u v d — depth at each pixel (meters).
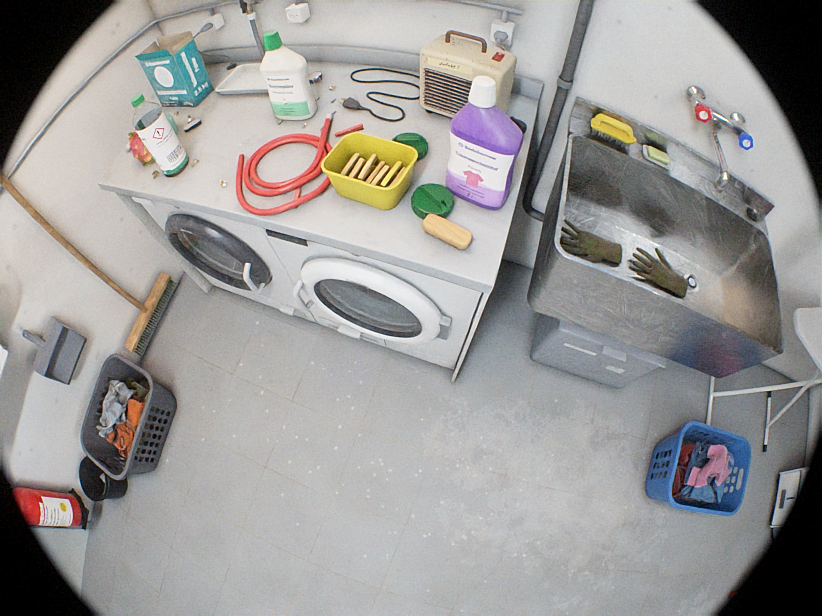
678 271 1.063
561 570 1.226
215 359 1.601
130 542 1.247
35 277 0.865
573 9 0.627
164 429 1.431
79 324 1.149
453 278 0.730
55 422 1.054
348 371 1.574
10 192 0.614
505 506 1.351
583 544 1.263
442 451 1.445
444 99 0.815
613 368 1.340
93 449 1.219
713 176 0.833
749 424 1.378
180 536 1.287
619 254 1.058
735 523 1.182
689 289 1.036
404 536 1.319
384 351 1.603
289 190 0.783
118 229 1.242
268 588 1.220
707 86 0.609
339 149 0.752
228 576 1.230
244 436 1.472
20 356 0.841
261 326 1.656
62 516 0.924
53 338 0.951
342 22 0.878
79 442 1.211
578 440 1.436
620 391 1.504
